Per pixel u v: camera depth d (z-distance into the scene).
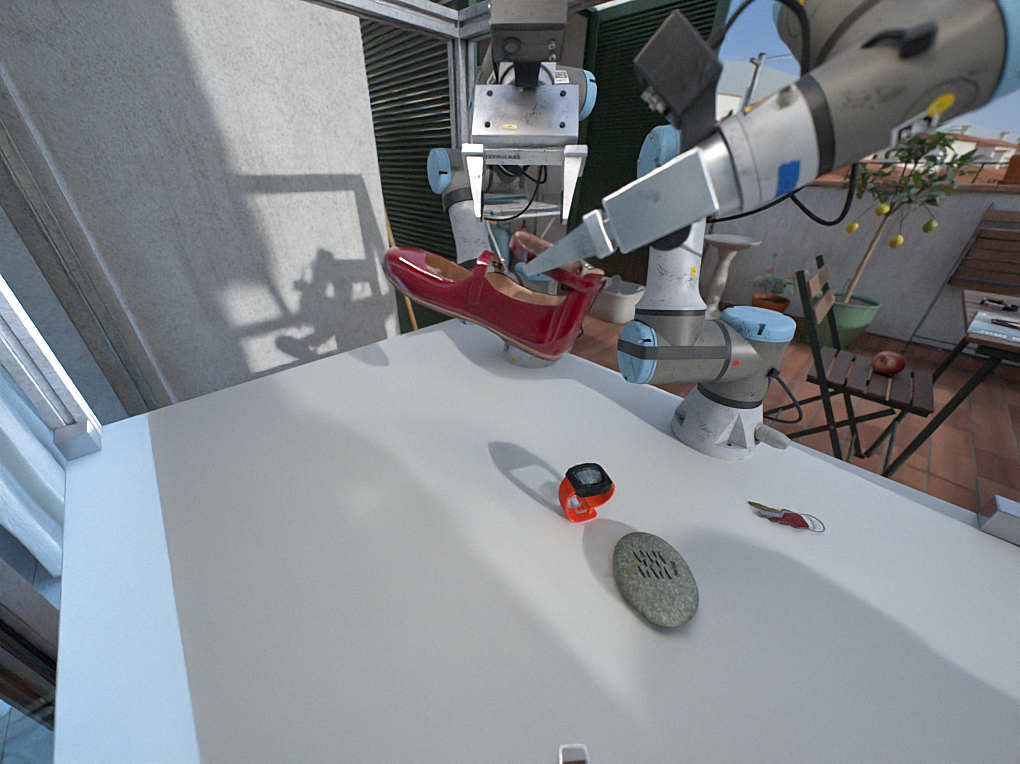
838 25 0.224
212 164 1.064
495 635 0.337
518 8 0.310
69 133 0.876
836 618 0.355
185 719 0.283
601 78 2.808
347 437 0.579
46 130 0.852
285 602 0.360
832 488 0.502
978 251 2.138
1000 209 2.090
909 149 2.120
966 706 0.298
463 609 0.357
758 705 0.296
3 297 0.455
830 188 2.563
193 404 0.652
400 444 0.567
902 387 1.264
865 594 0.376
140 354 1.084
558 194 3.606
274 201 1.197
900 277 2.459
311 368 0.774
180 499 0.468
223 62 1.003
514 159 0.396
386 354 0.837
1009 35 0.177
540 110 0.376
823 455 0.560
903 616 0.358
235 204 1.133
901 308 2.503
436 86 1.418
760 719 0.288
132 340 1.061
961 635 0.344
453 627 0.343
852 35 0.216
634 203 0.249
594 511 0.457
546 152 0.384
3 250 0.833
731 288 3.215
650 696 0.300
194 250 1.108
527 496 0.481
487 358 0.828
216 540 0.418
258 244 1.211
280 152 1.160
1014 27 0.175
